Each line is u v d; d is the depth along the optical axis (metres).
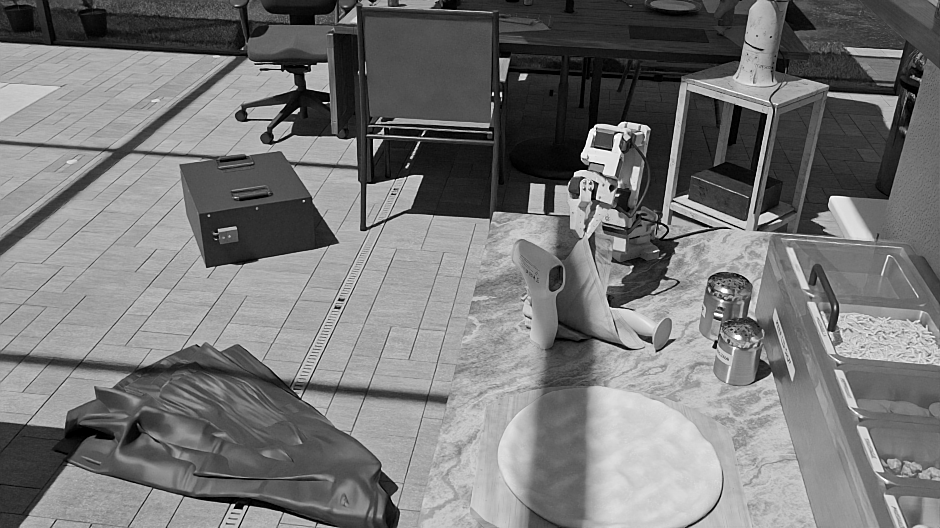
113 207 3.865
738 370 1.286
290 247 3.522
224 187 3.515
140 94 5.203
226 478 2.350
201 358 2.857
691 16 4.056
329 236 3.673
